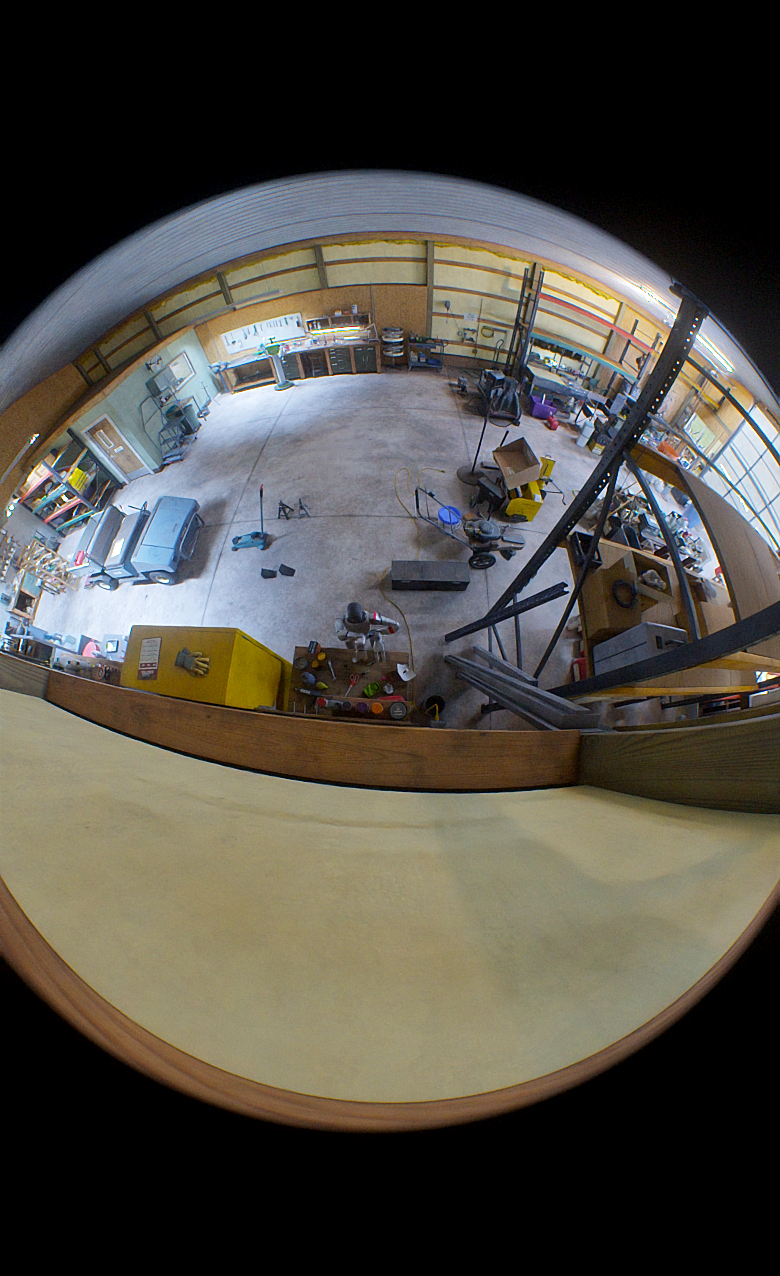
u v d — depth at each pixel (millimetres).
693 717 2707
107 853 148
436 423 4368
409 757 707
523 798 553
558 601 3350
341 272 2542
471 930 145
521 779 668
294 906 173
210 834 275
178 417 4182
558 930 119
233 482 4274
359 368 4976
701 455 459
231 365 4568
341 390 4911
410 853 304
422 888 219
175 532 3283
